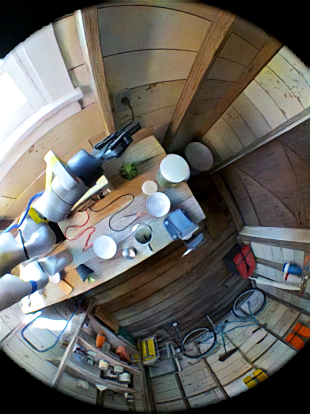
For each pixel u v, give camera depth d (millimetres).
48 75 136
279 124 469
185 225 589
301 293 482
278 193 910
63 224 609
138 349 1070
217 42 144
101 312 1235
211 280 1575
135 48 193
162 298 1471
